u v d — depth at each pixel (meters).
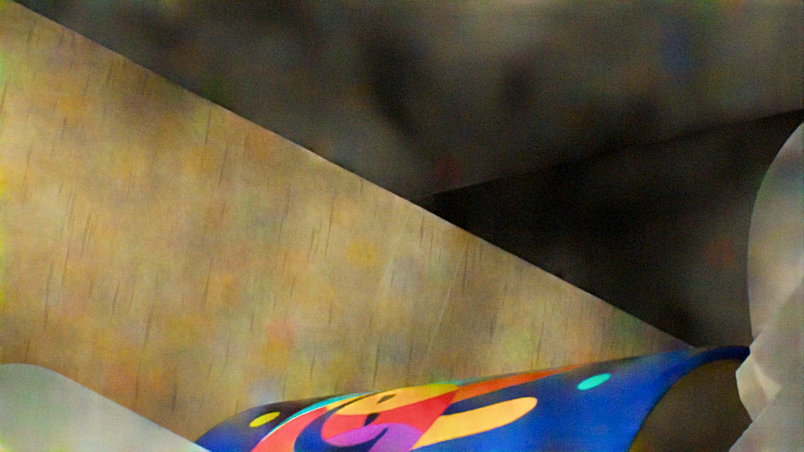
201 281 0.303
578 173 0.740
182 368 0.297
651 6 0.410
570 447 0.226
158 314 0.295
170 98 0.304
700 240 0.678
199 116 0.308
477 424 0.244
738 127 0.684
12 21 0.281
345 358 0.325
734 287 0.657
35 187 0.280
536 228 0.746
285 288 0.317
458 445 0.242
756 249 0.184
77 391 0.063
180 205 0.302
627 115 0.470
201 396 0.299
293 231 0.321
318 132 0.511
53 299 0.279
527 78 0.457
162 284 0.296
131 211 0.294
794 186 0.181
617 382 0.235
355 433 0.263
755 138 0.675
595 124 0.479
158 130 0.301
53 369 0.277
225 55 0.469
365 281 0.332
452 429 0.247
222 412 0.302
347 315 0.328
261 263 0.314
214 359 0.302
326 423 0.272
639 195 0.710
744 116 0.460
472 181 0.531
